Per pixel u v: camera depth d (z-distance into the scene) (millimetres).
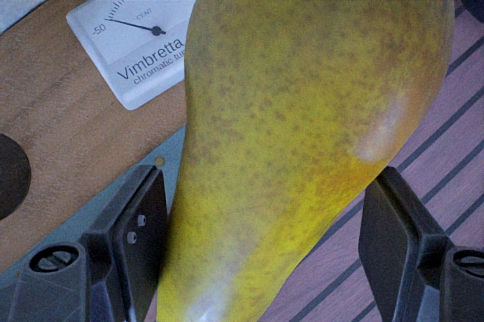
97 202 274
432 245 77
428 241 77
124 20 261
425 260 79
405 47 77
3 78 279
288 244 93
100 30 258
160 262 108
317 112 79
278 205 88
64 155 278
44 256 77
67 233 270
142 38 261
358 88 78
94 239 79
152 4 264
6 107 277
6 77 279
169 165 281
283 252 94
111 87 260
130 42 260
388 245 92
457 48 309
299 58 76
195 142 93
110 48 258
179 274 98
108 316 80
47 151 277
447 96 304
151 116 286
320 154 83
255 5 77
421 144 298
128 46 260
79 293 65
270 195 87
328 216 95
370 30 74
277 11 75
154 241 106
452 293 64
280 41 76
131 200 93
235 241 91
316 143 82
